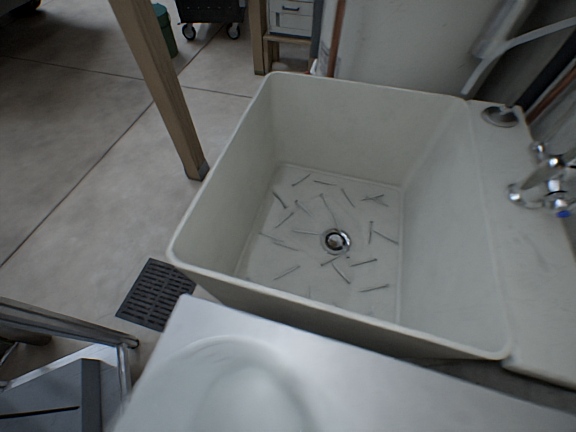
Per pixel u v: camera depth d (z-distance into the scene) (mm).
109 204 1508
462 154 539
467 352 314
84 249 1351
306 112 730
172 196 1533
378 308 640
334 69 708
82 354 952
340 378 265
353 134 741
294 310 407
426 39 582
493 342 338
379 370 269
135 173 1638
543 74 544
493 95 811
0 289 1243
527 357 309
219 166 495
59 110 2007
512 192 432
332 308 342
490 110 553
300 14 1823
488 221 411
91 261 1314
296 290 667
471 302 398
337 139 770
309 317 422
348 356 276
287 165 904
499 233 399
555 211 359
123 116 1957
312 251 726
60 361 951
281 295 352
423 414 249
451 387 260
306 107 718
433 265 536
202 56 2438
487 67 672
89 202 1518
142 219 1448
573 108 374
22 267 1302
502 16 260
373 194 832
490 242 392
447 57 608
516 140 512
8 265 1309
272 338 287
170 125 1261
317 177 874
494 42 276
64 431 755
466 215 469
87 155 1733
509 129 530
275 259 715
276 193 839
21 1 2061
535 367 304
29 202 1524
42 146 1786
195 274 389
